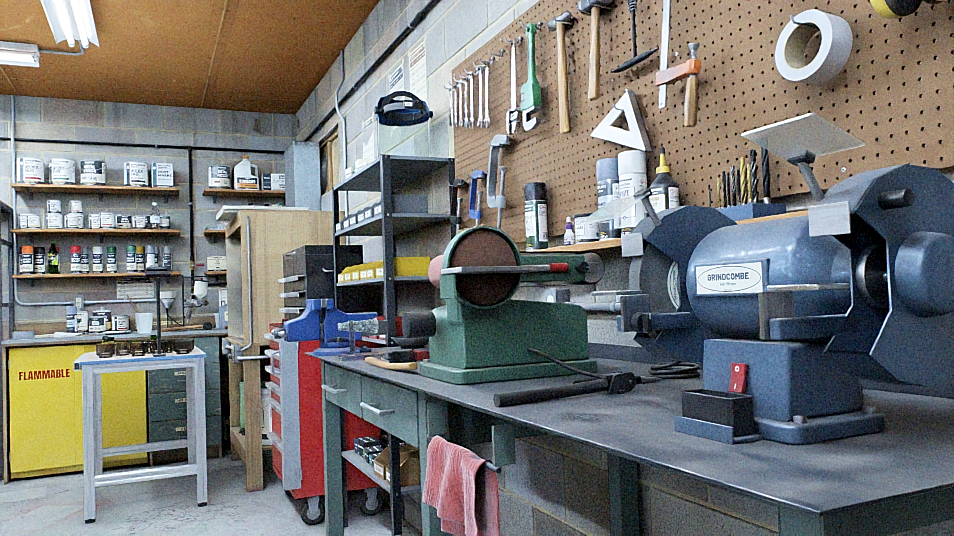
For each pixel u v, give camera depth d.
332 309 2.347
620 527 1.728
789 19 1.316
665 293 1.035
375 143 3.841
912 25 1.104
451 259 1.427
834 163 1.235
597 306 1.890
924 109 1.089
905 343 0.726
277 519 3.567
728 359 0.910
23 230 4.883
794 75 1.219
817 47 1.262
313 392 3.425
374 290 3.909
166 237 5.484
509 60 2.340
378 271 2.784
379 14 3.731
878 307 0.784
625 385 1.248
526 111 2.122
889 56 1.139
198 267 5.574
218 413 5.015
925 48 1.086
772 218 1.246
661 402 1.134
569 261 1.650
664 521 1.706
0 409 4.623
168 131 5.534
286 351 3.380
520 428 1.684
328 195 4.883
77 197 5.255
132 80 4.881
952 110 1.051
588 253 1.697
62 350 4.664
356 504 3.779
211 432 4.991
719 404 0.837
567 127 1.967
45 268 5.151
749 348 0.879
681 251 1.032
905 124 1.117
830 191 0.764
